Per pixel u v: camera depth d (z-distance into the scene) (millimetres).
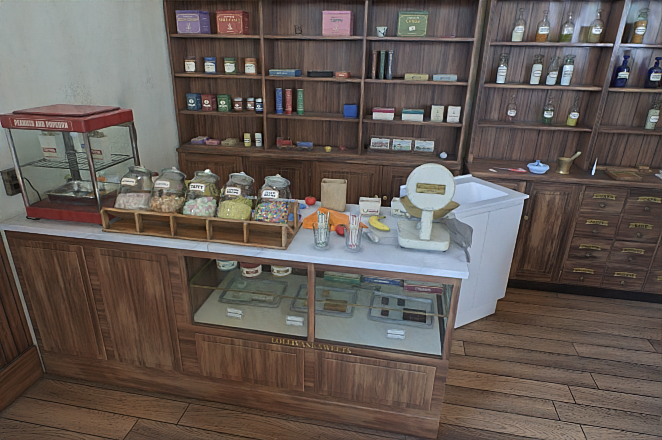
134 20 2832
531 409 2159
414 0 3002
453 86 3161
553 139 3161
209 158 3439
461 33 3022
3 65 1954
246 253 1767
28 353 2209
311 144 3350
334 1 3101
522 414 2128
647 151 3071
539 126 2982
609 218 2903
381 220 2082
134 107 2912
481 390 2273
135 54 2873
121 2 2693
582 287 3151
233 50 3369
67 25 2292
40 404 2136
